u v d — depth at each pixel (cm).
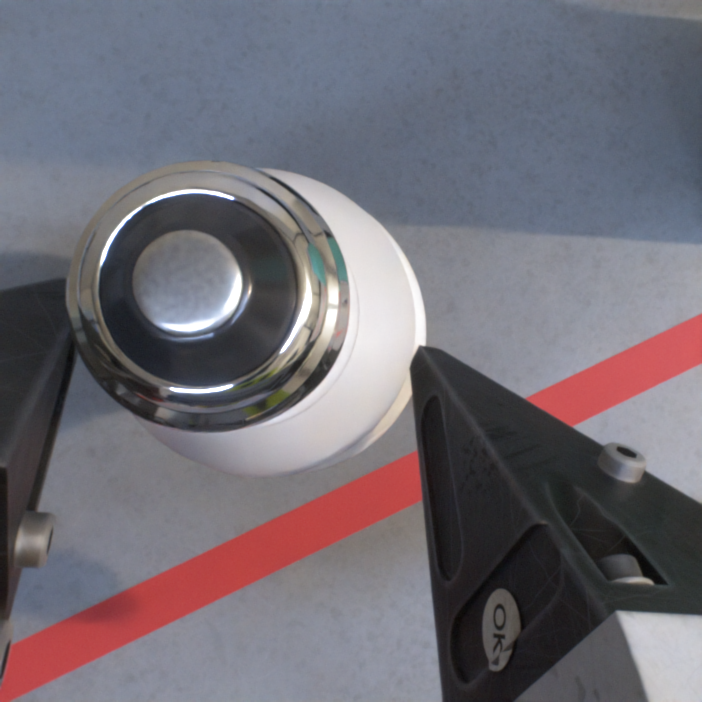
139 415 6.5
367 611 21.6
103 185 21.3
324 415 8.8
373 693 21.6
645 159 22.9
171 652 21.1
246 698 21.2
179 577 21.1
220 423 6.4
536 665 7.3
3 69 21.2
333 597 21.6
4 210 21.0
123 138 21.4
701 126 23.2
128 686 20.9
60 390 9.5
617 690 6.1
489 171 22.4
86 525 21.0
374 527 21.7
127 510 21.1
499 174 22.5
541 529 7.8
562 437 10.1
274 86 21.9
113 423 21.1
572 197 22.7
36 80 21.2
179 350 5.8
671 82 23.1
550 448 9.6
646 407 22.7
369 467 21.8
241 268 5.8
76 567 20.9
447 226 22.3
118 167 21.4
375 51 22.2
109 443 21.1
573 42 22.8
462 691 8.7
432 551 10.2
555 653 7.0
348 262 8.6
